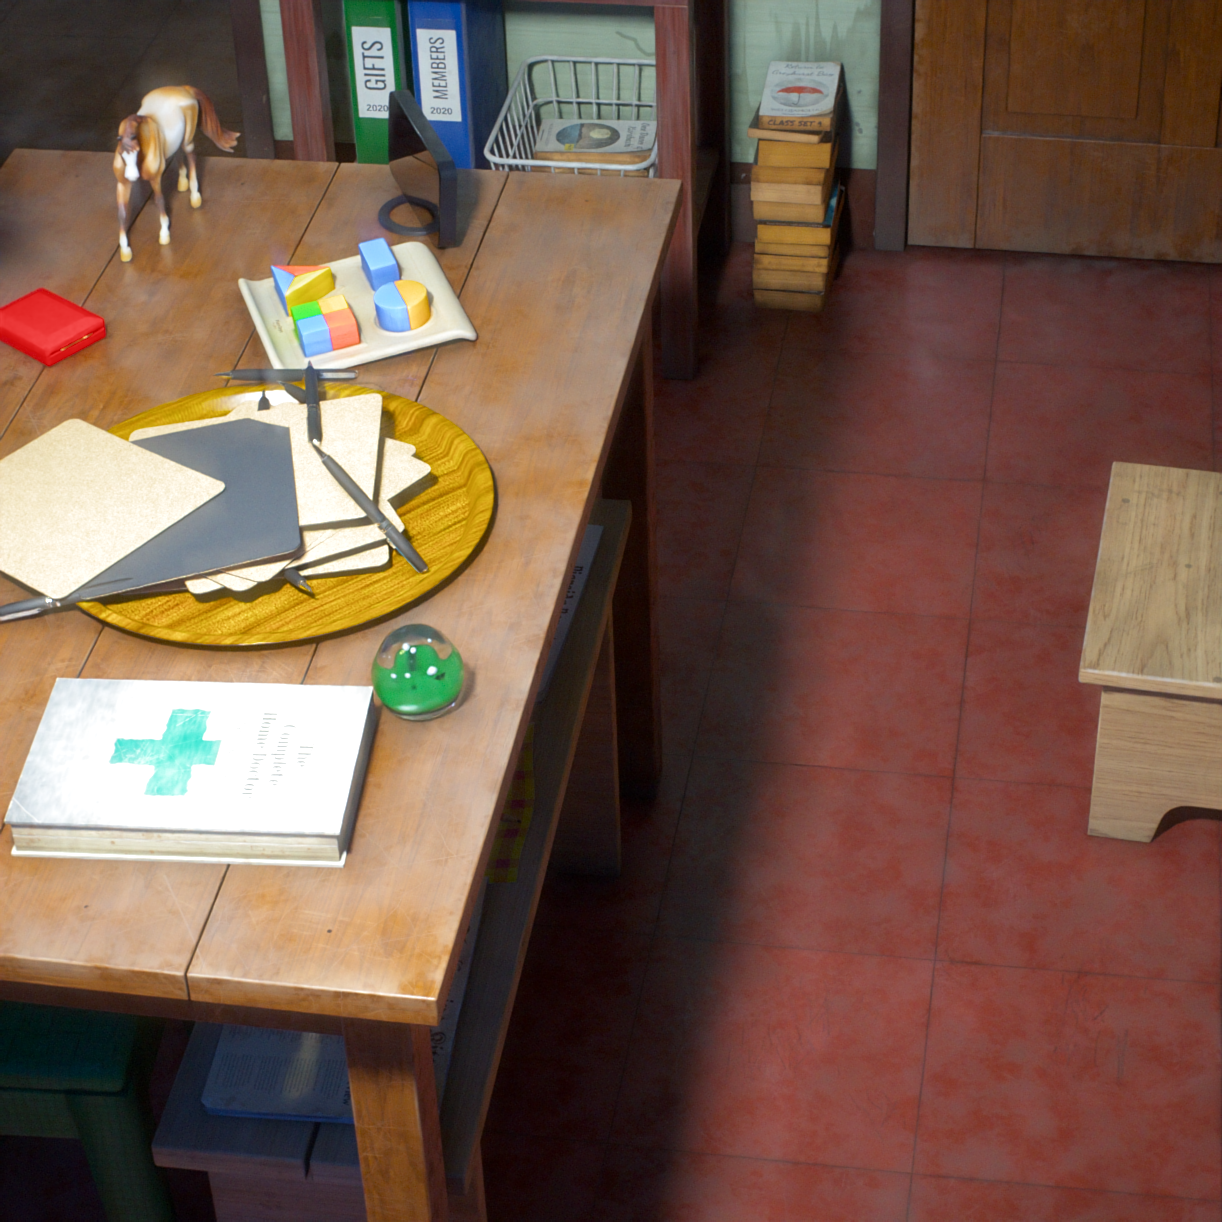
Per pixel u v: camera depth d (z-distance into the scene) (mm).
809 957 2904
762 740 3193
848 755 3167
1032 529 3513
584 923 2956
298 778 1960
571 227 2656
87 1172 2687
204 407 2401
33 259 2639
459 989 2259
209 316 2542
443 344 2490
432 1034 2218
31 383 2458
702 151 3974
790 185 3843
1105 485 3587
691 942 2928
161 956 1865
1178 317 3920
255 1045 2214
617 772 2944
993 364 3831
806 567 3461
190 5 4867
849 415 3737
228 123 4489
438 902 1901
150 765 1976
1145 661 2885
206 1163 2143
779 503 3575
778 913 2960
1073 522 3523
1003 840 3042
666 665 3310
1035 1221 2605
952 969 2883
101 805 1942
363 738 2023
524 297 2552
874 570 3452
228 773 1966
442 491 2299
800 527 3531
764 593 3420
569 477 2313
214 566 2158
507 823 2434
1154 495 3128
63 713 2026
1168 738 2938
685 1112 2733
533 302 2544
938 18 3856
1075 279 4012
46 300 2528
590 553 2748
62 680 2058
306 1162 2135
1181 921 2929
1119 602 2968
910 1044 2798
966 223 4043
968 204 4024
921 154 3988
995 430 3698
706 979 2882
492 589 2190
